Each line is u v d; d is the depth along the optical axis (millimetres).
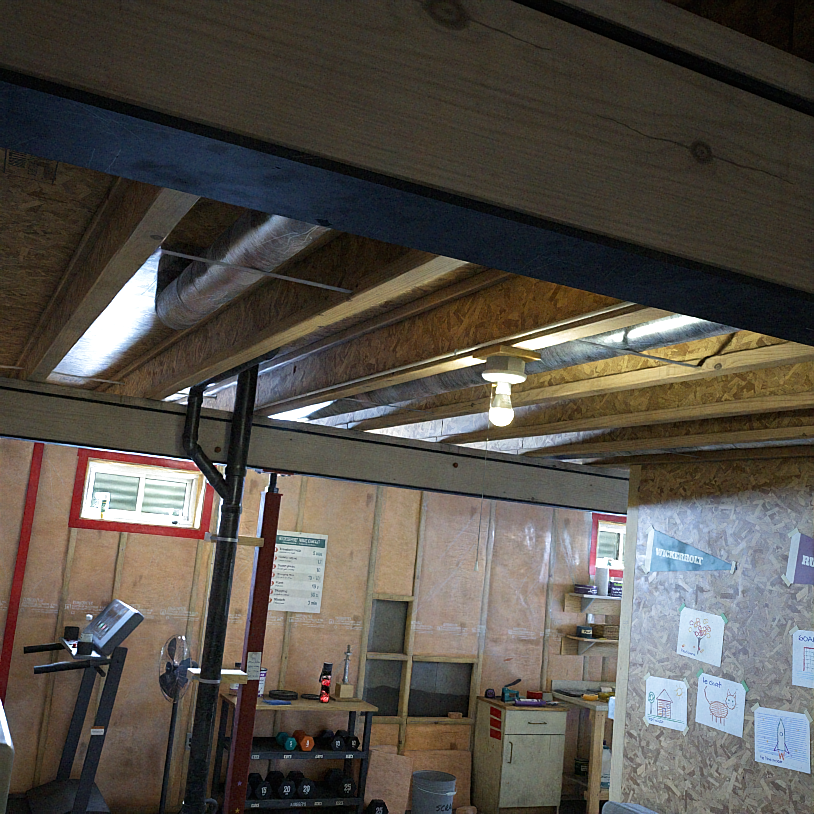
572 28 825
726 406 3030
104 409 4071
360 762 6534
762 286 894
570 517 7924
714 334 2121
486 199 771
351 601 7009
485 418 4458
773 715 3854
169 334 3886
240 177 742
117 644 5443
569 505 5071
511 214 778
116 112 645
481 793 7106
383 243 2002
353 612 7010
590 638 7596
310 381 3793
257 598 4311
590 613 7881
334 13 726
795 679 3785
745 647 4039
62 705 6082
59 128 682
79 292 2733
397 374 2972
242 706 4239
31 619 6061
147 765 6279
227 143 678
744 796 3927
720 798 4039
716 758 4091
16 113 663
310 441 4465
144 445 4131
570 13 823
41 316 3706
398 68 746
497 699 7282
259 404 4392
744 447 3944
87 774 5311
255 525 6740
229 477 4169
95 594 6236
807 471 3886
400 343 3054
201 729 4013
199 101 673
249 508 6735
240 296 2962
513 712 6999
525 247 842
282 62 703
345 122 722
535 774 7034
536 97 802
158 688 6354
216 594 4095
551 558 7789
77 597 6198
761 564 4029
